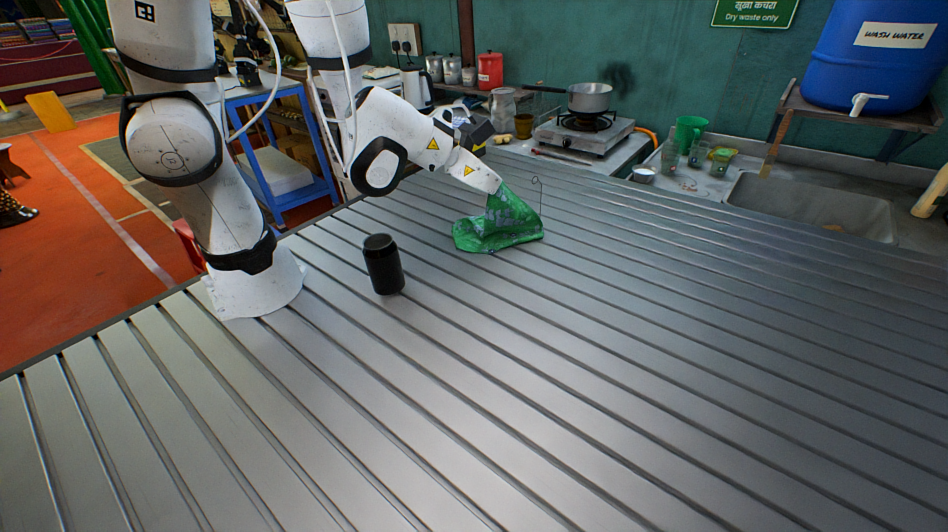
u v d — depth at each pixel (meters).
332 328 0.695
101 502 0.473
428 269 0.821
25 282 2.236
